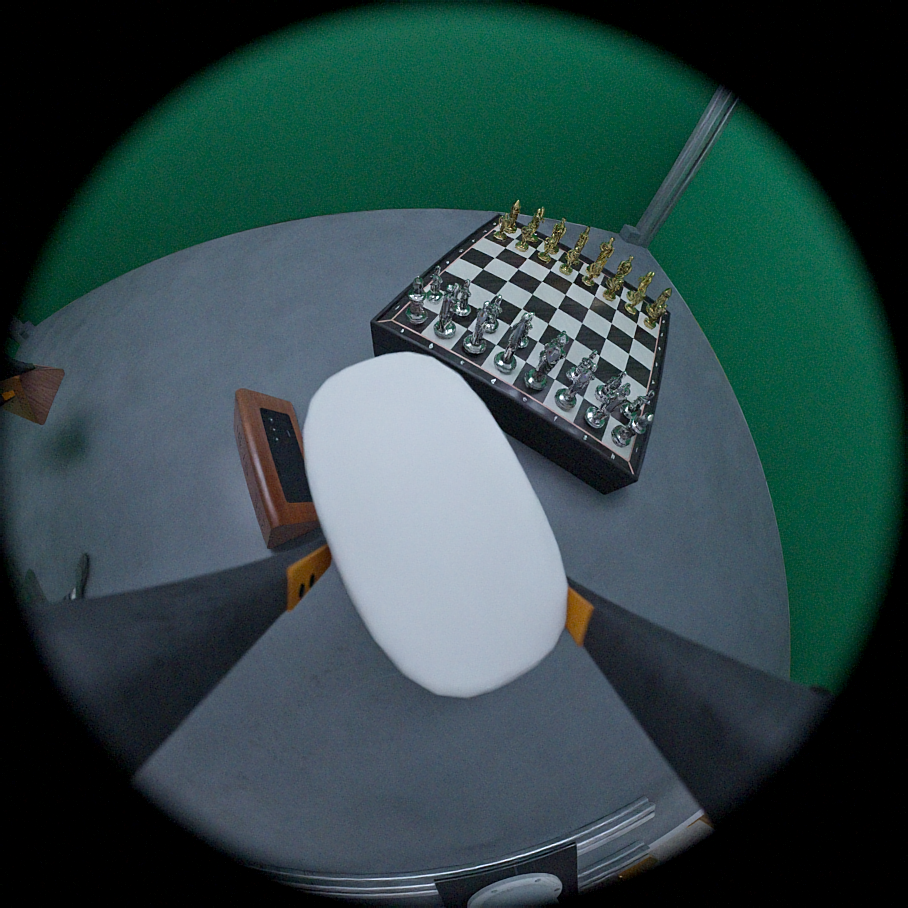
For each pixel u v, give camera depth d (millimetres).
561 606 72
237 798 173
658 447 399
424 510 75
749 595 339
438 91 291
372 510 73
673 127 307
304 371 367
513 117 345
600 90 271
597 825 196
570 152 411
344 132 336
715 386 472
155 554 264
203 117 210
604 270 426
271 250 441
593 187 489
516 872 149
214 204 377
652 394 283
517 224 437
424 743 244
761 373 404
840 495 256
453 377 88
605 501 360
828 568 266
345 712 246
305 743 225
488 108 328
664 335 395
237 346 368
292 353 373
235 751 202
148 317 368
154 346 351
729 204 342
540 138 386
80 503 255
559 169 452
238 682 237
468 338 322
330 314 402
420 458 79
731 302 432
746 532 376
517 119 349
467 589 70
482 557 73
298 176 393
